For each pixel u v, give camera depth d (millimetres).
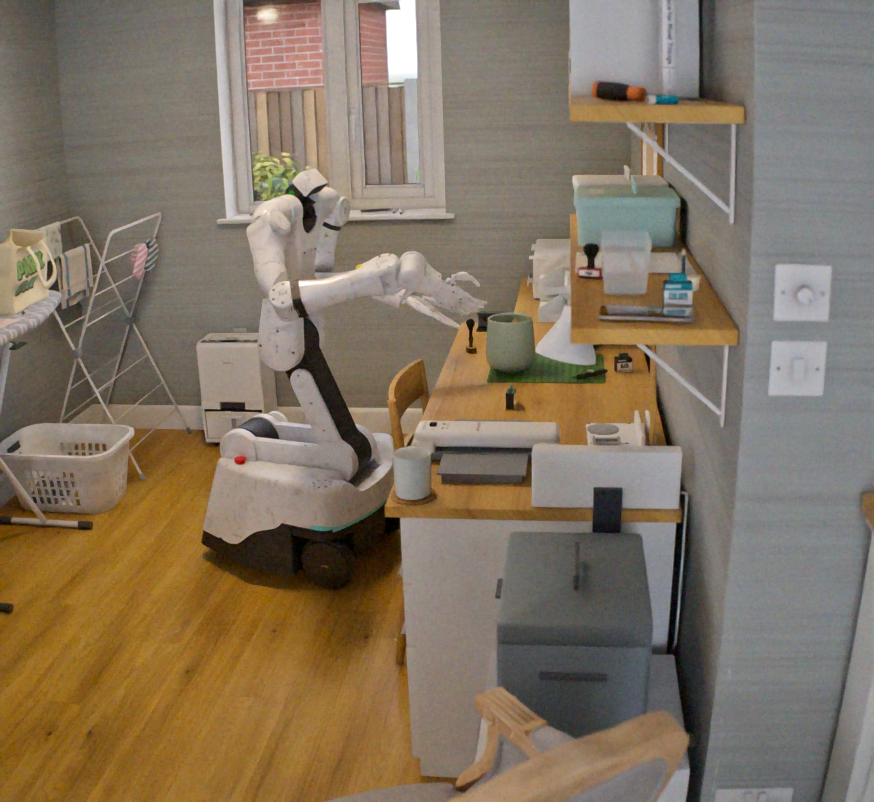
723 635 1613
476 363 3152
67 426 4154
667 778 1188
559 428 2400
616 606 1747
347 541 3360
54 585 3353
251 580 3384
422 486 2154
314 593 3290
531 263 4395
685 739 1113
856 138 1338
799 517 1530
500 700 1642
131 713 2642
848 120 1332
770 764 1685
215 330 4691
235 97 4497
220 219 4492
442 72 4182
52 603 3231
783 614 1587
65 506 3922
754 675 1630
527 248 4377
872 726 1467
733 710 1657
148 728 2577
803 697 1632
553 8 4034
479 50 4132
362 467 3394
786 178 1372
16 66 4009
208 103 4352
